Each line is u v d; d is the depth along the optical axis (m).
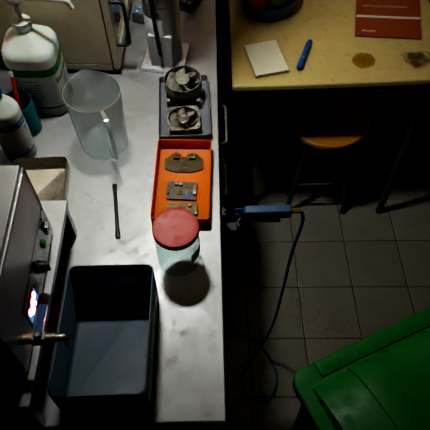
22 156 1.324
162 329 1.096
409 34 1.818
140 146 1.369
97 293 1.139
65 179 1.274
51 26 1.400
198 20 1.638
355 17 1.880
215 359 1.061
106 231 1.229
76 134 1.393
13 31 1.286
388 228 2.289
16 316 0.872
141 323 1.101
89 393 1.028
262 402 1.894
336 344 2.014
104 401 0.942
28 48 1.280
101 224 1.239
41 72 1.312
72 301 1.071
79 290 1.121
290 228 2.296
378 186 2.411
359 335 2.032
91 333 1.092
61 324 0.996
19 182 0.908
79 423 1.003
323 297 2.118
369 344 1.211
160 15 1.384
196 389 1.030
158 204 1.266
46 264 0.972
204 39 1.591
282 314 2.081
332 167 2.460
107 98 1.464
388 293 2.125
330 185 2.419
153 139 1.381
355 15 1.886
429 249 2.231
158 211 1.254
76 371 1.051
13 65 1.298
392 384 1.123
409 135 1.947
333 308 2.092
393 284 2.146
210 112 1.430
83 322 1.105
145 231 1.227
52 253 1.060
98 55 1.465
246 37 1.840
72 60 1.482
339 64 1.757
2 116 1.221
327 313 2.081
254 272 2.182
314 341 2.021
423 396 1.107
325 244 2.250
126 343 1.079
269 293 2.130
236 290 2.139
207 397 1.022
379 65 1.749
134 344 1.077
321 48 1.801
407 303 2.101
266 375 1.954
